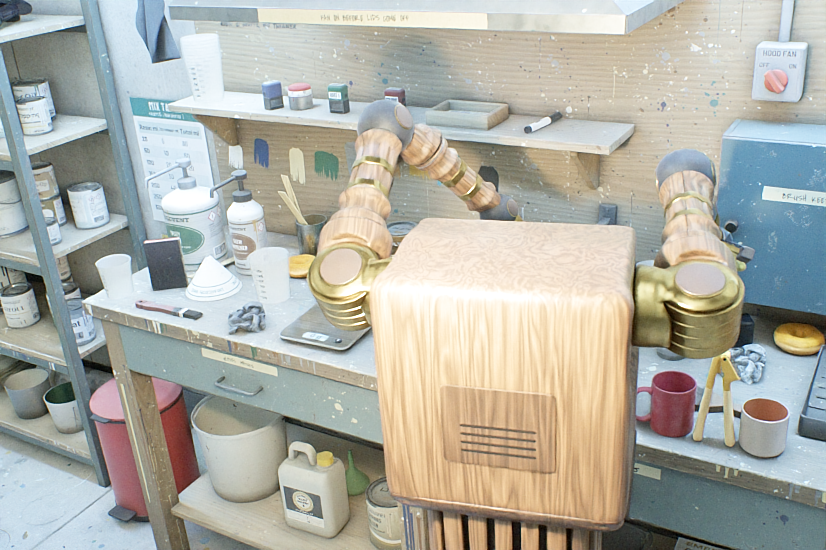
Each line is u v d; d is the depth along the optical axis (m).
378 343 1.135
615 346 1.044
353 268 1.220
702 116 1.924
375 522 2.408
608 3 1.401
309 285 1.238
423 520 2.068
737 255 1.685
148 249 2.330
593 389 1.076
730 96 1.878
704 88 1.899
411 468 1.206
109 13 2.728
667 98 1.947
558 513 1.172
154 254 2.338
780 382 1.791
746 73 1.844
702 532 1.674
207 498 2.693
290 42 2.397
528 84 2.098
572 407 1.095
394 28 2.219
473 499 1.200
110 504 2.997
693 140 1.955
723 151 1.790
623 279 1.062
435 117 2.089
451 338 1.100
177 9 1.840
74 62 2.896
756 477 1.543
